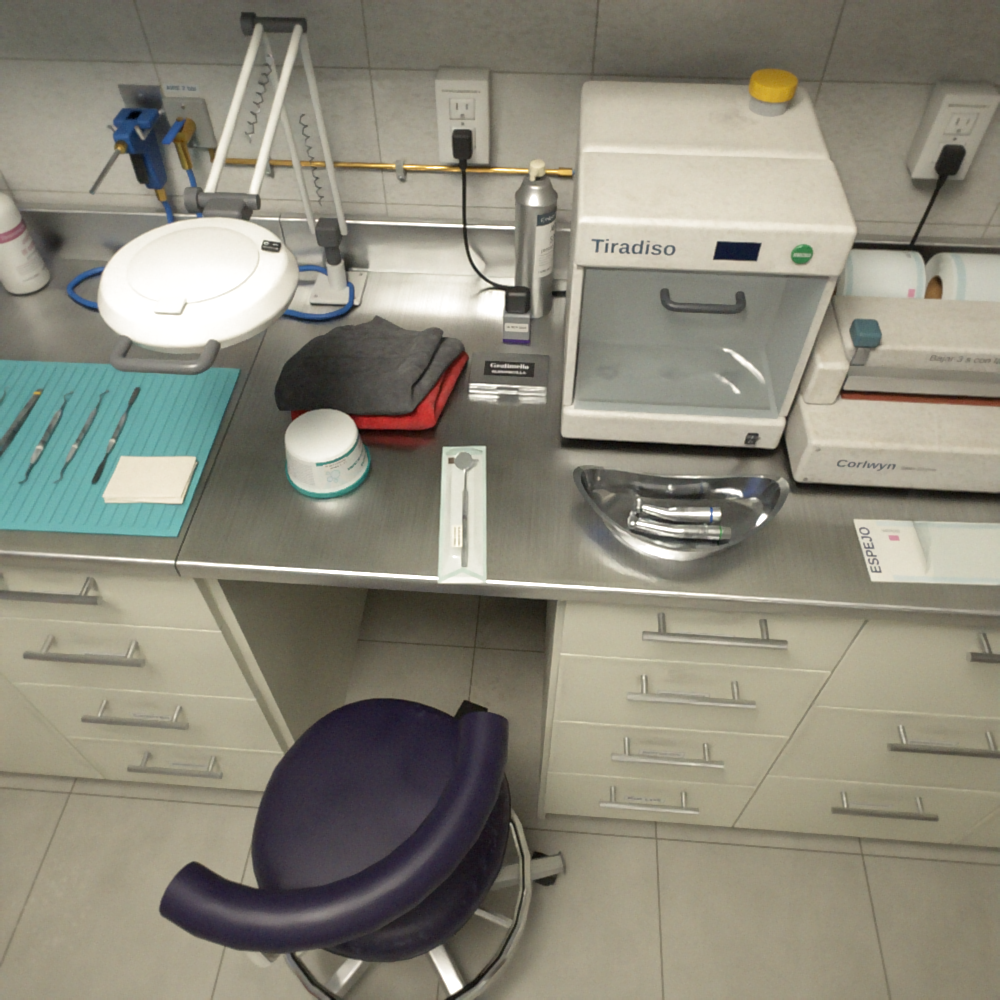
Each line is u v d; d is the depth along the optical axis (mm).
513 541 987
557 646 1126
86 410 1127
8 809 1686
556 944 1522
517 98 1134
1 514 1013
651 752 1327
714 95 997
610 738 1299
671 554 950
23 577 1060
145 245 787
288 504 1025
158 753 1500
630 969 1496
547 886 1586
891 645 1024
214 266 760
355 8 1062
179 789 1710
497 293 1292
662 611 1005
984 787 1332
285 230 1283
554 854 1623
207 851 1631
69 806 1689
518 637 1931
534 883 1589
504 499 1028
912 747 1165
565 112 1143
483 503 1022
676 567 961
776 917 1549
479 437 1095
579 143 947
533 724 1794
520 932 1307
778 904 1563
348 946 1032
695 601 943
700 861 1613
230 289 743
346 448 1001
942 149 1091
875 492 1031
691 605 950
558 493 1033
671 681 1140
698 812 1420
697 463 1064
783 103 954
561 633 1098
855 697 1134
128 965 1506
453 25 1068
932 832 1503
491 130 1171
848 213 833
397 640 1928
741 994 1470
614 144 924
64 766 1592
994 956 1505
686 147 920
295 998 1471
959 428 982
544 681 1685
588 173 885
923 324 1003
